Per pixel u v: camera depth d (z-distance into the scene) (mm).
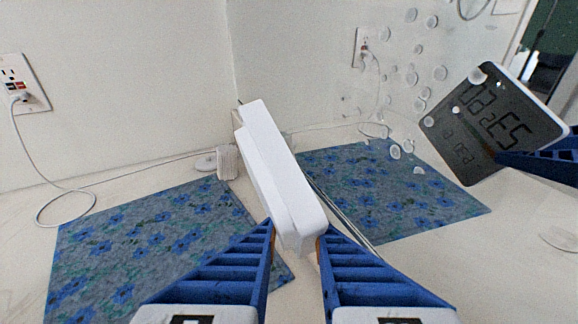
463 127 155
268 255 125
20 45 478
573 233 120
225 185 582
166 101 632
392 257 246
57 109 549
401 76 186
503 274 154
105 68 549
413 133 189
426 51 164
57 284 388
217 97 679
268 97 449
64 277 398
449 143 165
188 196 552
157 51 573
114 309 357
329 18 244
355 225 293
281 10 328
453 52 149
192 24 575
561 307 132
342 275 107
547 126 119
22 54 482
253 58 471
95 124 592
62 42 500
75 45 510
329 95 276
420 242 209
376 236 261
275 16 347
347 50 232
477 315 177
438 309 85
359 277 107
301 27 294
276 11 341
